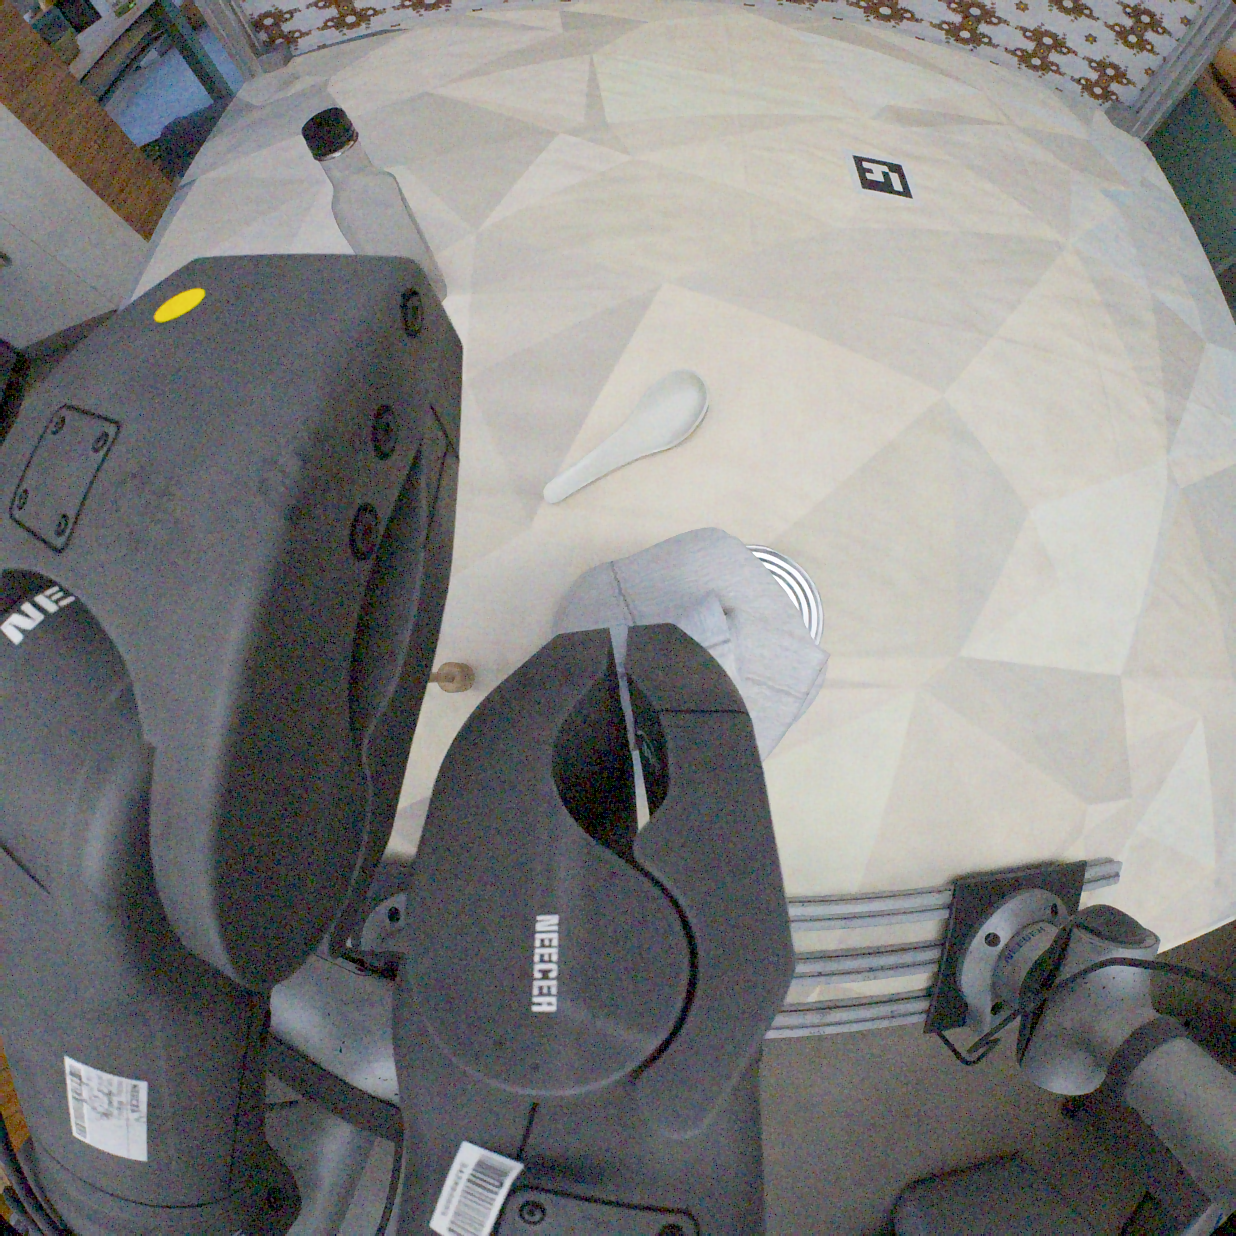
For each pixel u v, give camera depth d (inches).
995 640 15.08
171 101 66.76
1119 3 10.12
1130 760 14.28
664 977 2.83
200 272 3.13
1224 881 13.16
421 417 3.57
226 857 2.17
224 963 2.21
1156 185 17.28
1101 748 14.43
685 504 15.96
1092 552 15.22
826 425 16.07
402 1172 42.38
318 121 9.44
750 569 11.15
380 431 2.97
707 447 16.13
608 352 16.64
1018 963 11.20
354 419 2.69
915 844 14.50
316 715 2.85
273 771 2.51
